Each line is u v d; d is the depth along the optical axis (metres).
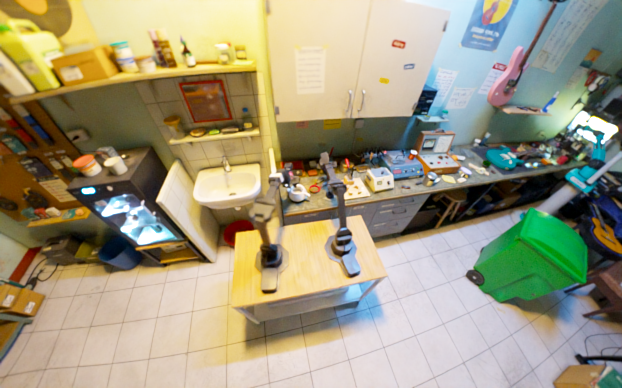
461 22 1.073
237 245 1.142
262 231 0.828
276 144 1.479
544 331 1.389
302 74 0.881
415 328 1.451
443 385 1.185
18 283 1.313
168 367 1.191
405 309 1.552
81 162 0.911
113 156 0.977
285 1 0.660
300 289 0.983
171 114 1.114
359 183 1.433
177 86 1.012
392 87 1.032
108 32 0.745
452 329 1.442
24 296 1.206
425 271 1.795
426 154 1.648
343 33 0.787
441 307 1.564
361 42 0.829
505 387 1.142
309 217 1.377
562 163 1.910
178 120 1.080
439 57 1.232
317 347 1.348
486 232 2.153
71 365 1.089
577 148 2.007
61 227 1.507
